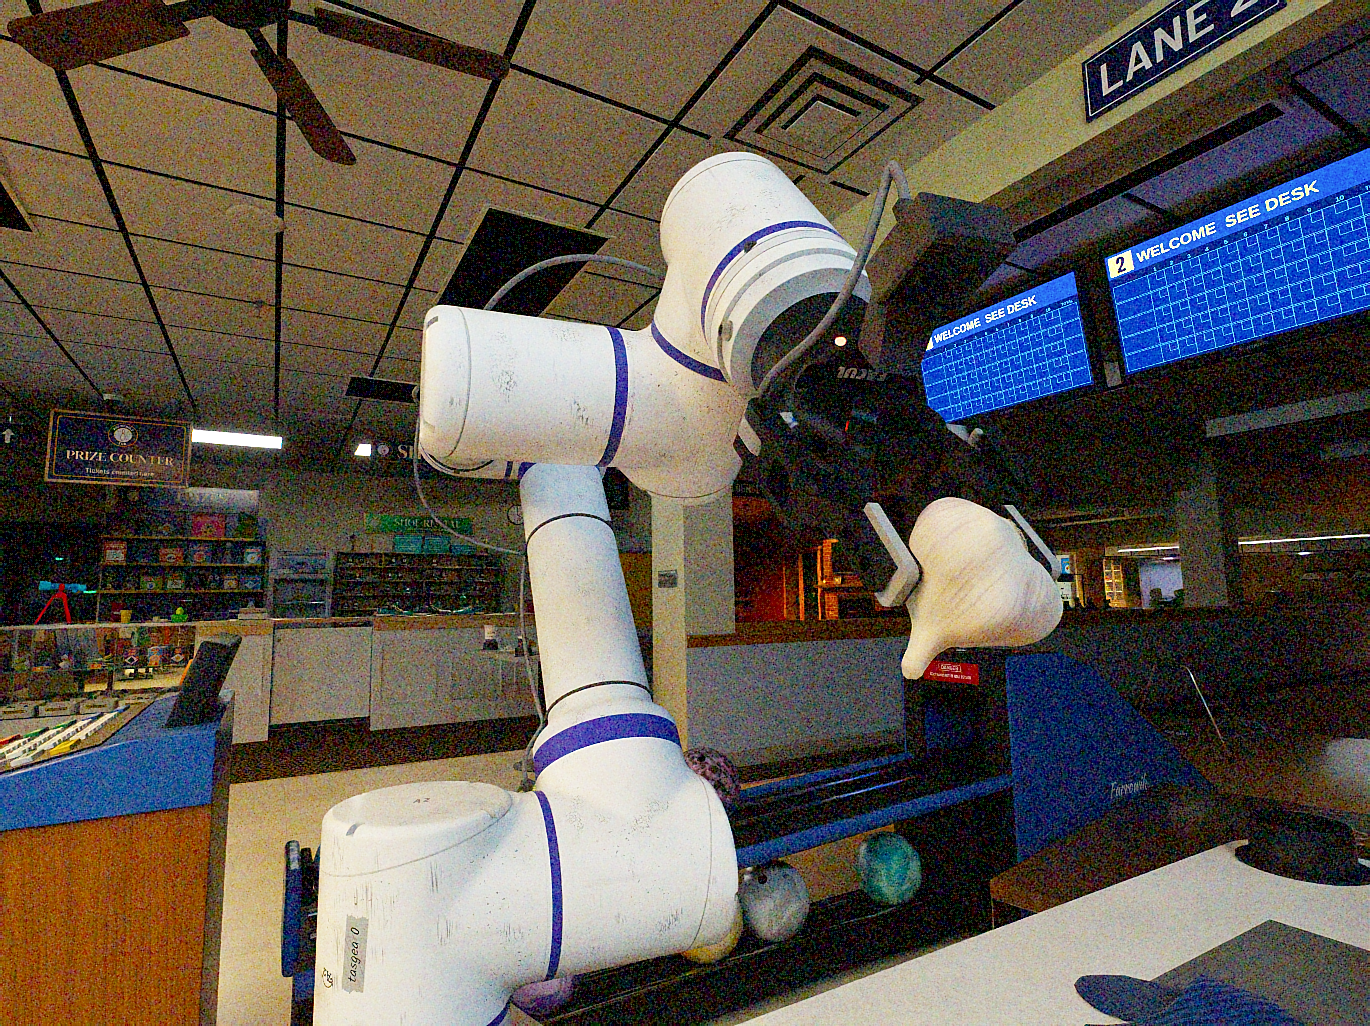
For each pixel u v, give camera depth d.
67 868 1.080
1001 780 2.287
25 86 2.312
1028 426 6.807
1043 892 1.489
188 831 1.158
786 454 0.290
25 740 1.369
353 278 3.708
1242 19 1.834
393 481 9.530
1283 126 2.464
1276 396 5.884
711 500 0.554
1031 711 2.386
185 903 1.146
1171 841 1.782
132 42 1.735
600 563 0.869
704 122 2.535
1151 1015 0.527
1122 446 7.621
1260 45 1.821
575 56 2.219
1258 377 5.362
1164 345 3.068
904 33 2.147
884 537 0.271
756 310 0.368
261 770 4.623
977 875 2.268
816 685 4.901
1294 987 0.579
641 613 7.308
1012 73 2.319
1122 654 6.754
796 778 2.413
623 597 0.861
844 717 4.993
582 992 1.829
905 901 2.230
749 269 0.376
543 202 3.028
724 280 0.390
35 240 3.279
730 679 4.562
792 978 1.885
